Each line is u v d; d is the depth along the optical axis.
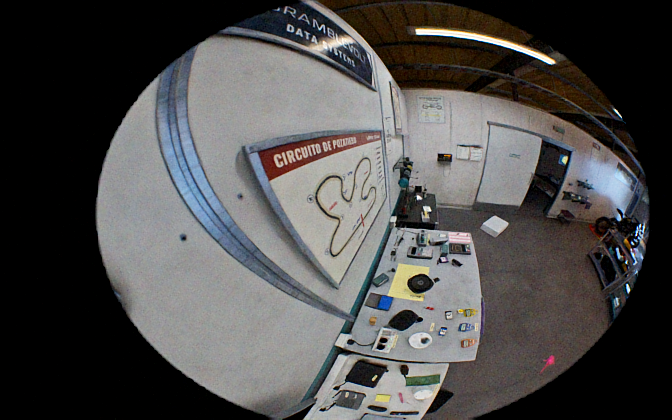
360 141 0.474
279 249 0.234
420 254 1.014
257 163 0.158
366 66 0.361
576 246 1.270
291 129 0.210
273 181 0.197
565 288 0.785
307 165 0.263
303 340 0.252
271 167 0.187
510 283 1.311
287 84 0.147
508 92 2.050
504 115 1.421
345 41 0.162
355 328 0.600
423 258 1.005
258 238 0.191
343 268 0.469
